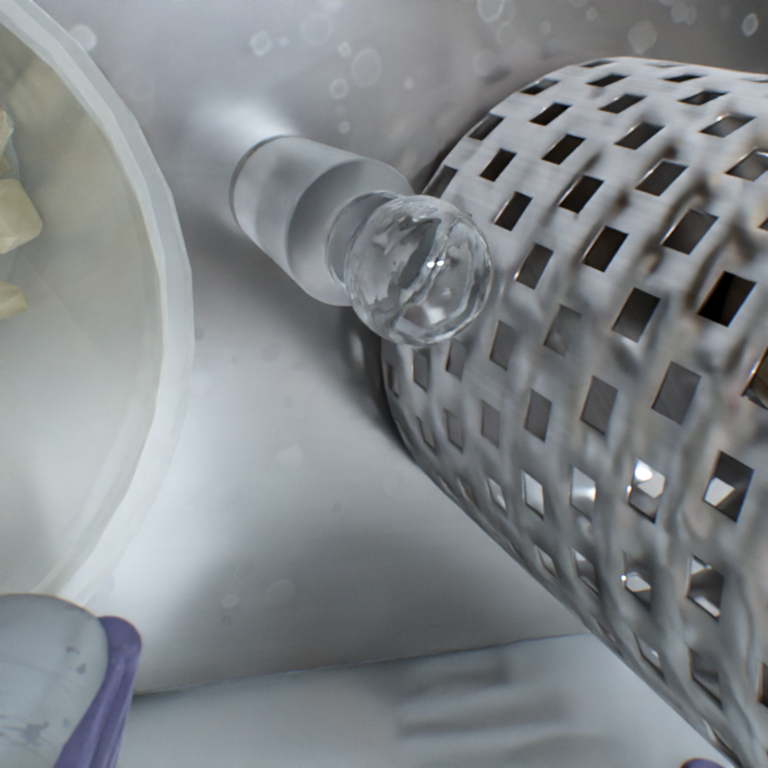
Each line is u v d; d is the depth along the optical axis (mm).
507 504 198
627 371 163
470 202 215
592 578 245
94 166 132
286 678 268
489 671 287
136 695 251
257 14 210
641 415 158
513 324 190
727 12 261
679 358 155
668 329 158
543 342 183
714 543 144
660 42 255
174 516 234
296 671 263
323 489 249
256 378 233
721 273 156
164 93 206
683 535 149
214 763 233
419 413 226
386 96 227
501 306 195
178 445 229
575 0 241
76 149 137
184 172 212
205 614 245
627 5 247
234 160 216
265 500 243
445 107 234
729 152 173
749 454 140
